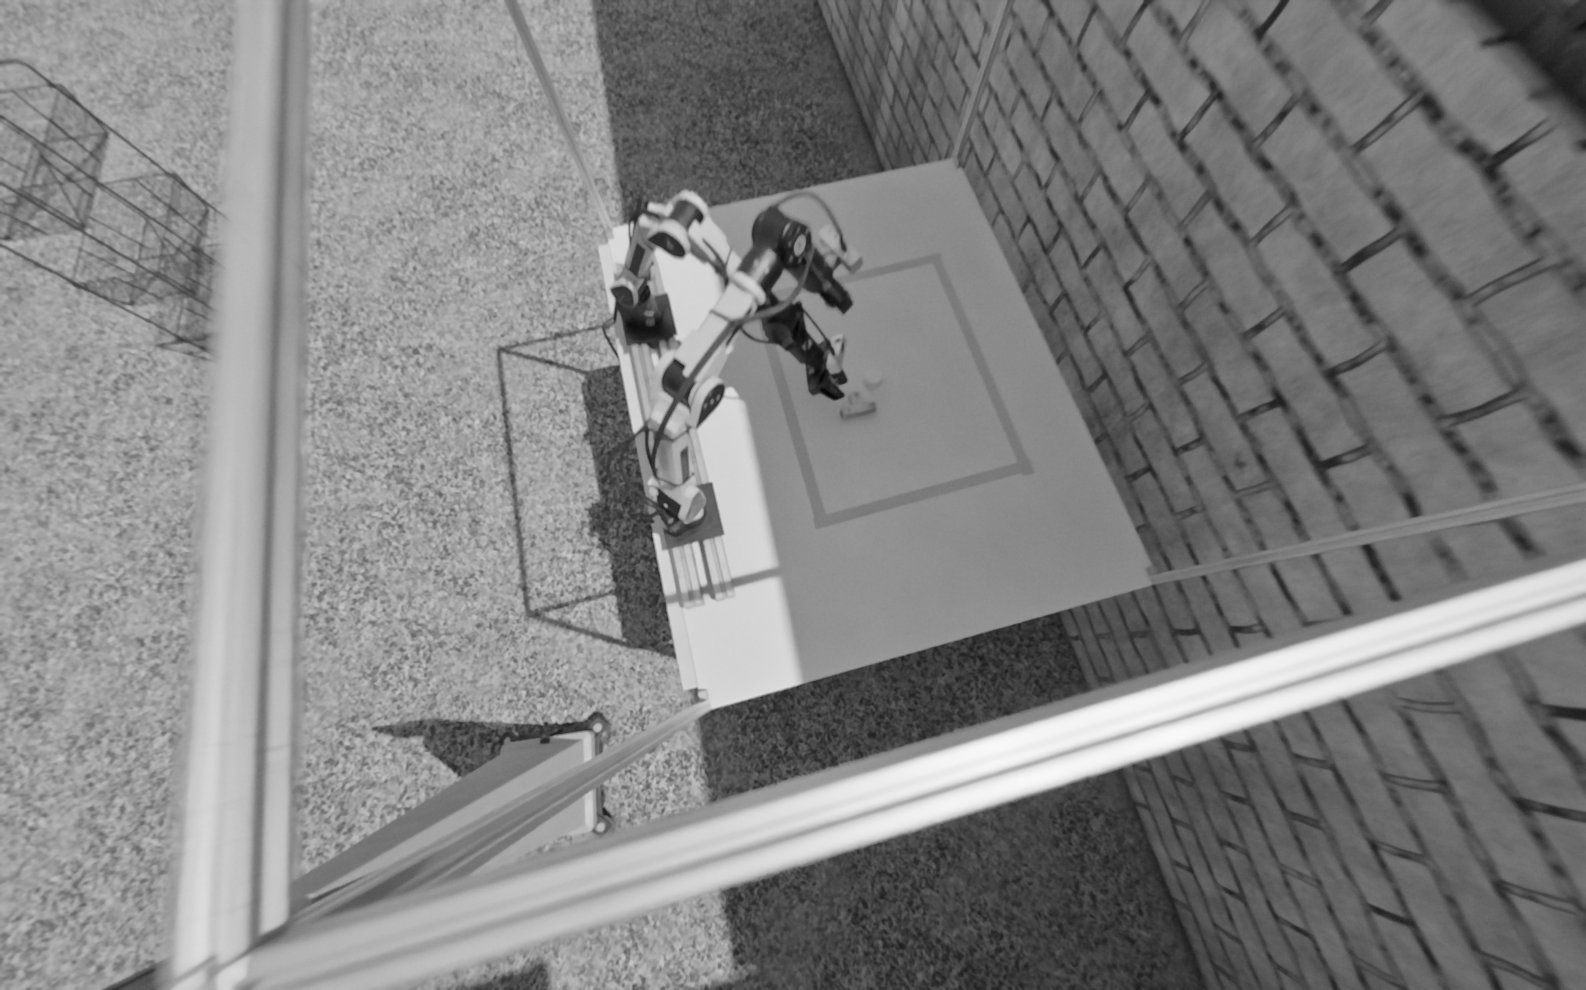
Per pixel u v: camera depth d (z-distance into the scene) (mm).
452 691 1879
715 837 159
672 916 1676
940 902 1688
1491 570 752
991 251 1337
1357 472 888
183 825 160
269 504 197
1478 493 746
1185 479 1243
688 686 1023
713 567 1050
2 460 2144
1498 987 863
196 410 2214
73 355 2293
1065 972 1633
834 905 1685
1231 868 1394
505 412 2213
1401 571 859
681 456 801
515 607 1968
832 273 808
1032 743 167
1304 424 953
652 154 2649
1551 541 688
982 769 169
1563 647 699
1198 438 1181
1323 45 799
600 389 2246
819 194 1392
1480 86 656
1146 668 1542
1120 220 1252
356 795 1778
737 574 1086
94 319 2349
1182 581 1327
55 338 2319
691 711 823
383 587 1990
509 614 1961
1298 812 1155
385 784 1789
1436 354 755
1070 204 1402
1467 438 744
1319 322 891
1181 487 1260
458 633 1940
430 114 2730
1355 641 176
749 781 1793
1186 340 1152
